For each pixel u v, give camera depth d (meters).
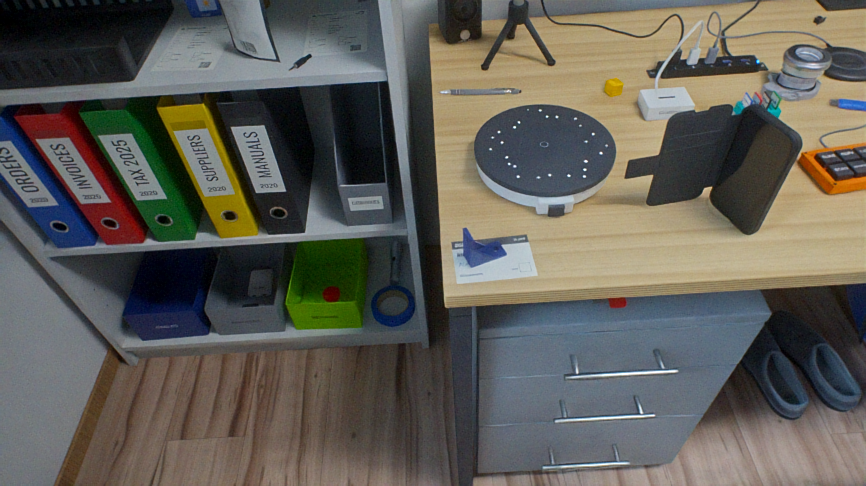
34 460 1.209
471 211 0.788
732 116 0.668
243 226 1.159
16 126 0.988
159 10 1.074
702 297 0.842
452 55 1.060
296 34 0.995
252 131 0.986
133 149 1.006
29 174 1.040
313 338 1.450
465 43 1.087
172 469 1.325
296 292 1.469
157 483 1.305
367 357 1.495
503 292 0.694
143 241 1.186
